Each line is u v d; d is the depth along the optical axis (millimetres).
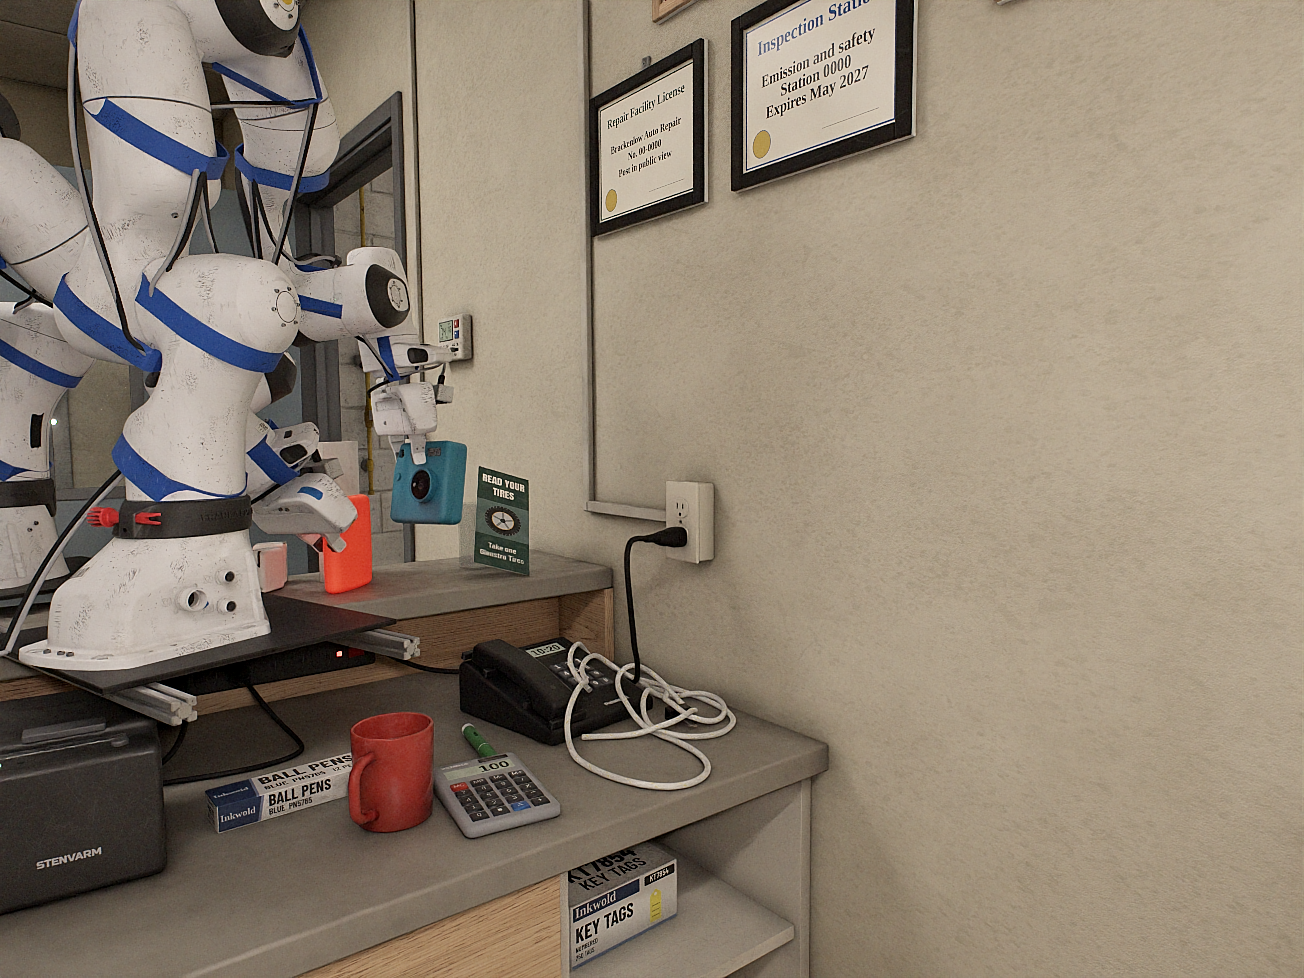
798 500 1070
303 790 876
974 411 870
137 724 769
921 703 940
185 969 620
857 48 954
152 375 1022
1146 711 752
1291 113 646
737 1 1110
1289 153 648
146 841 734
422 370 1274
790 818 1083
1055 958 831
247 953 639
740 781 954
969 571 884
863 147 947
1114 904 783
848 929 1041
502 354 1680
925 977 955
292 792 869
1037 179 805
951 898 922
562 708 1058
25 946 648
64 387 1186
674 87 1210
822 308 1023
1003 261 836
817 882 1079
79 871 708
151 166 791
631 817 860
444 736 1080
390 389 1226
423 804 842
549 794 878
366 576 1256
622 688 1178
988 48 837
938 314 897
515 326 1631
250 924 675
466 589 1244
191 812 872
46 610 1103
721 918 1103
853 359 990
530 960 806
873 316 964
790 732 1086
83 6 773
